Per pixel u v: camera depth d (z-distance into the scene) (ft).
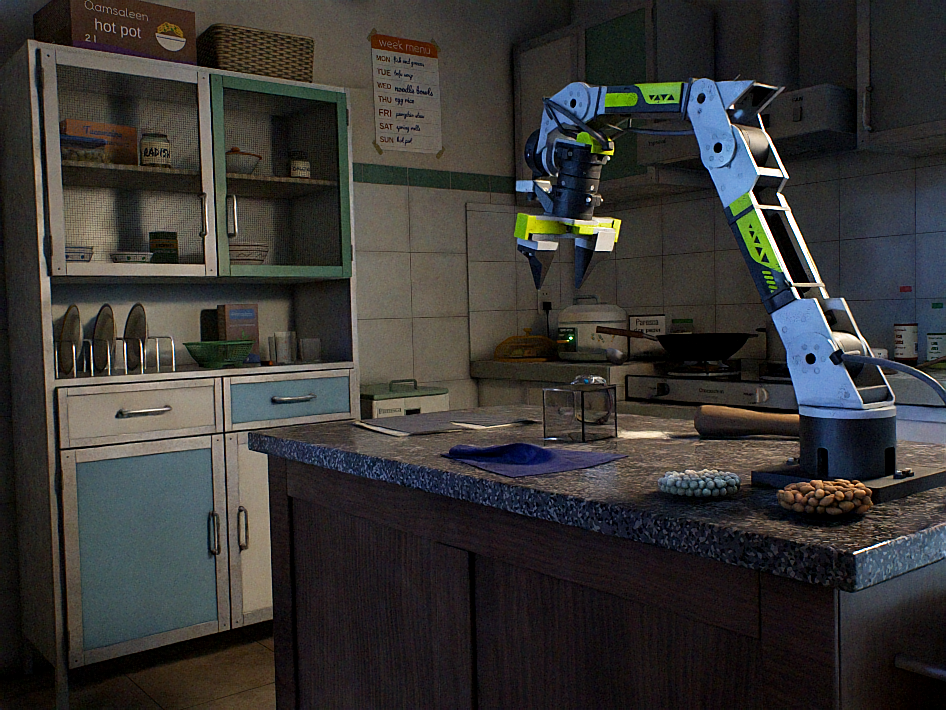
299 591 4.969
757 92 3.478
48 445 7.763
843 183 9.973
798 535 2.524
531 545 3.403
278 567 5.091
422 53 11.603
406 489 4.045
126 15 8.184
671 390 9.775
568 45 11.630
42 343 7.734
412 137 11.535
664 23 10.636
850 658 2.509
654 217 12.054
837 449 3.081
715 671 2.806
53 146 7.686
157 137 8.745
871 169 9.721
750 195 3.348
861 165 9.805
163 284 9.609
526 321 12.704
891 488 2.940
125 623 8.140
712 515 2.790
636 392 10.164
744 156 3.367
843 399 3.093
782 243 3.477
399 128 11.414
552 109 4.110
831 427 3.089
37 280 7.775
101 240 9.223
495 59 12.329
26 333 8.172
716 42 11.219
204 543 8.565
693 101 3.513
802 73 10.339
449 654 3.848
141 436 8.173
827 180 10.117
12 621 8.835
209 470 8.580
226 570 8.681
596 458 3.879
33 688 8.505
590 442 4.393
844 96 8.662
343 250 9.381
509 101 12.492
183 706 8.003
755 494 3.086
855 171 9.861
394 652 4.242
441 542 3.859
